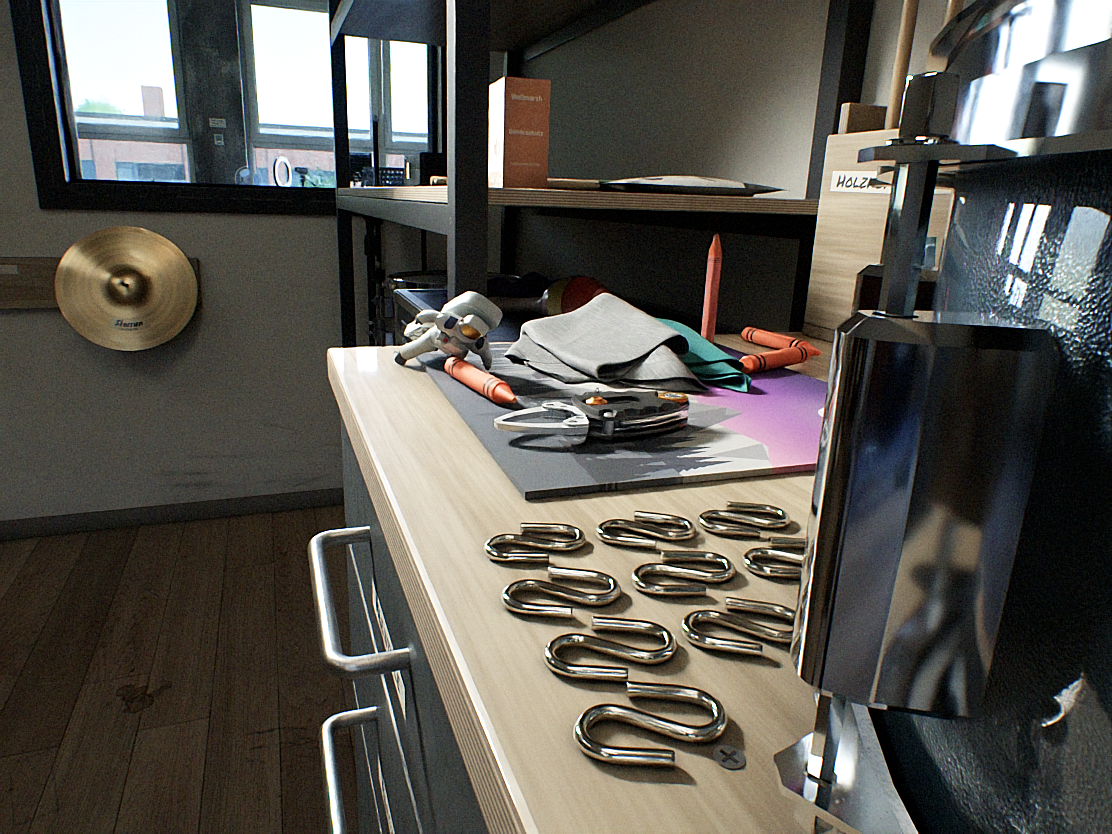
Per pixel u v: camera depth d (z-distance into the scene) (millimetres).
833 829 161
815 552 126
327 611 377
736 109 1096
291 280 2284
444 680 231
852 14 829
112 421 2216
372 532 459
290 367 2352
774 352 590
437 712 286
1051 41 102
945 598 118
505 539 287
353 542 468
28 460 2166
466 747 207
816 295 761
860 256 701
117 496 2277
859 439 116
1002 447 111
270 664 1664
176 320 2121
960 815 127
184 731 1450
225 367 2285
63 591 1933
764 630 229
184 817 1253
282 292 2284
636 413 403
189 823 1241
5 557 2097
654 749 177
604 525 299
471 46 700
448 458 381
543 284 1218
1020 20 110
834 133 862
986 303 128
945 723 133
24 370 2102
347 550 658
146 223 2109
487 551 276
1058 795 104
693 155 1213
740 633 234
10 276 2011
